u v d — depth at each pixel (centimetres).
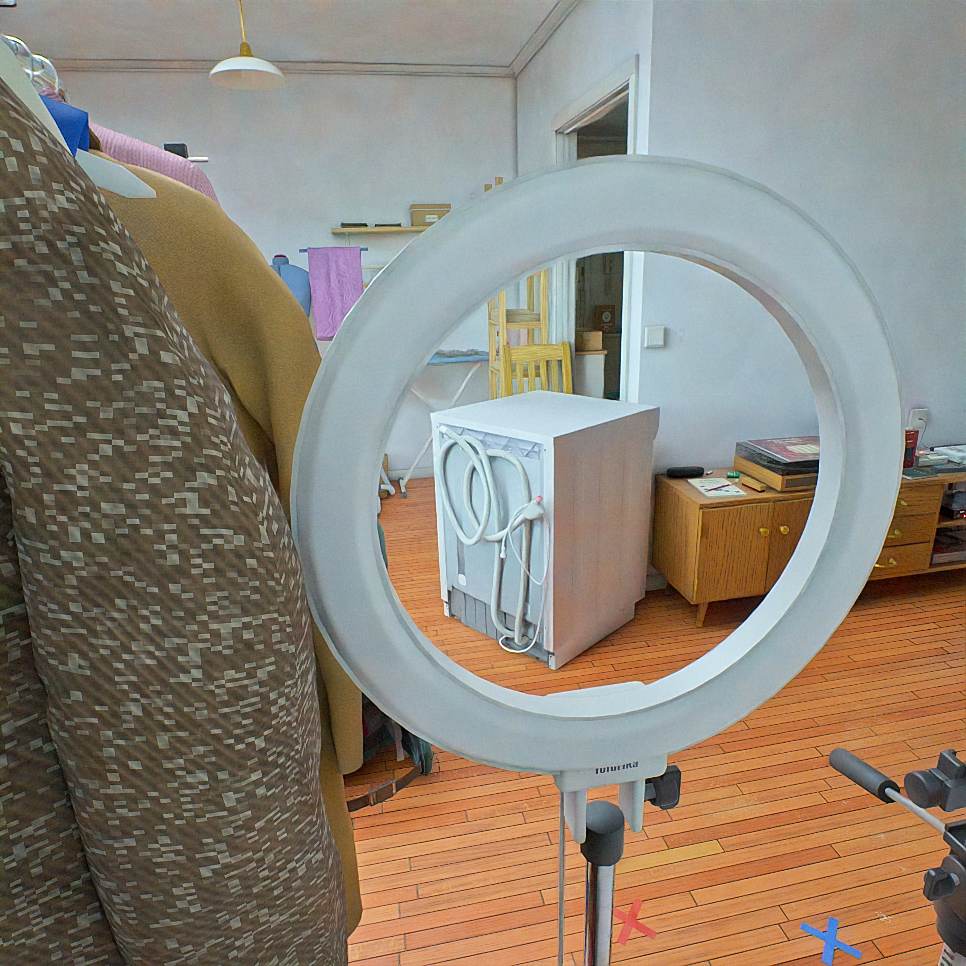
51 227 18.1
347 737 67.4
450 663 32.4
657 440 274.7
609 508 241.8
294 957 28.4
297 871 26.2
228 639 21.5
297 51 356.9
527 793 182.2
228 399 21.0
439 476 251.8
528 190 25.2
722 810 174.2
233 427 20.6
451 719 31.4
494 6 304.7
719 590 253.4
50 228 18.1
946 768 46.0
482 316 443.0
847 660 238.0
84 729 21.3
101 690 21.0
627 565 259.9
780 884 152.4
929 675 227.5
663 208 26.1
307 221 404.7
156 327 19.2
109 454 19.6
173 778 22.3
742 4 230.2
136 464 19.7
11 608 22.1
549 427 222.7
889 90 249.6
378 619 29.1
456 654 250.0
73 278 18.9
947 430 302.3
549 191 25.1
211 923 24.6
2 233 17.9
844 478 32.4
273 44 344.6
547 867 159.1
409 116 398.3
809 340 29.8
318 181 399.3
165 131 375.9
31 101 25.2
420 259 25.1
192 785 22.6
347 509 27.3
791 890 150.8
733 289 261.4
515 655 248.3
